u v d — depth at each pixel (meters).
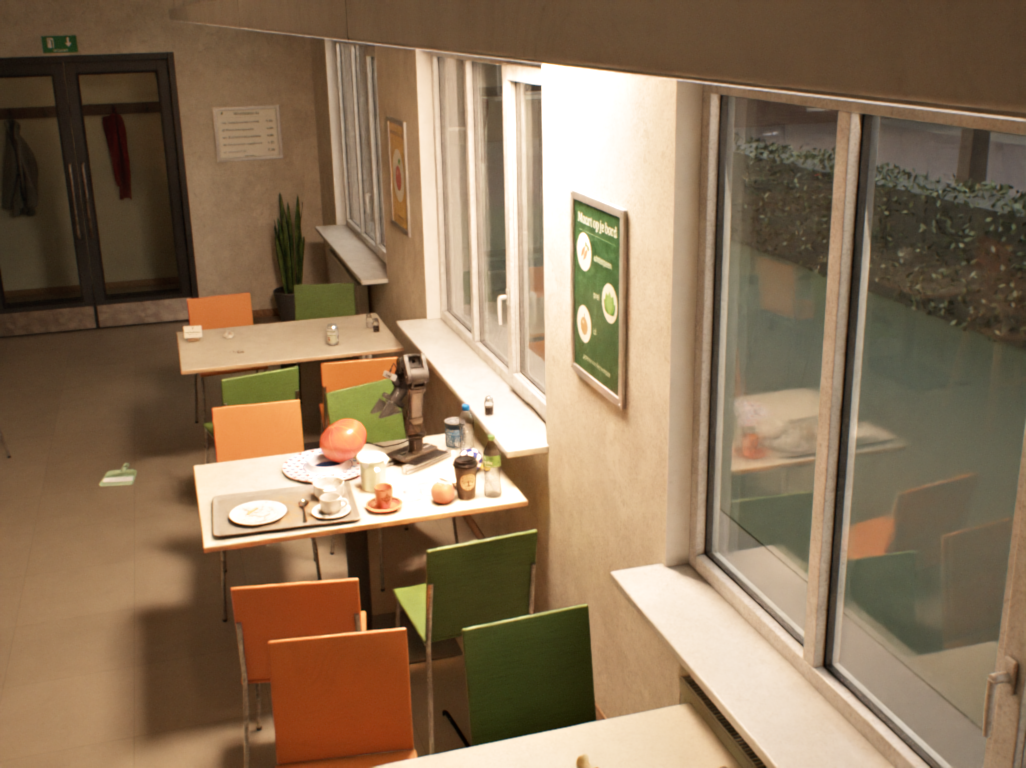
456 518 5.963
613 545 3.890
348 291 7.518
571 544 4.323
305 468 4.686
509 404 4.932
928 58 0.348
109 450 7.018
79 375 8.503
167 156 9.504
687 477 3.409
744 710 2.764
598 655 4.162
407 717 3.339
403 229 6.601
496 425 4.688
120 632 4.941
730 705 2.785
